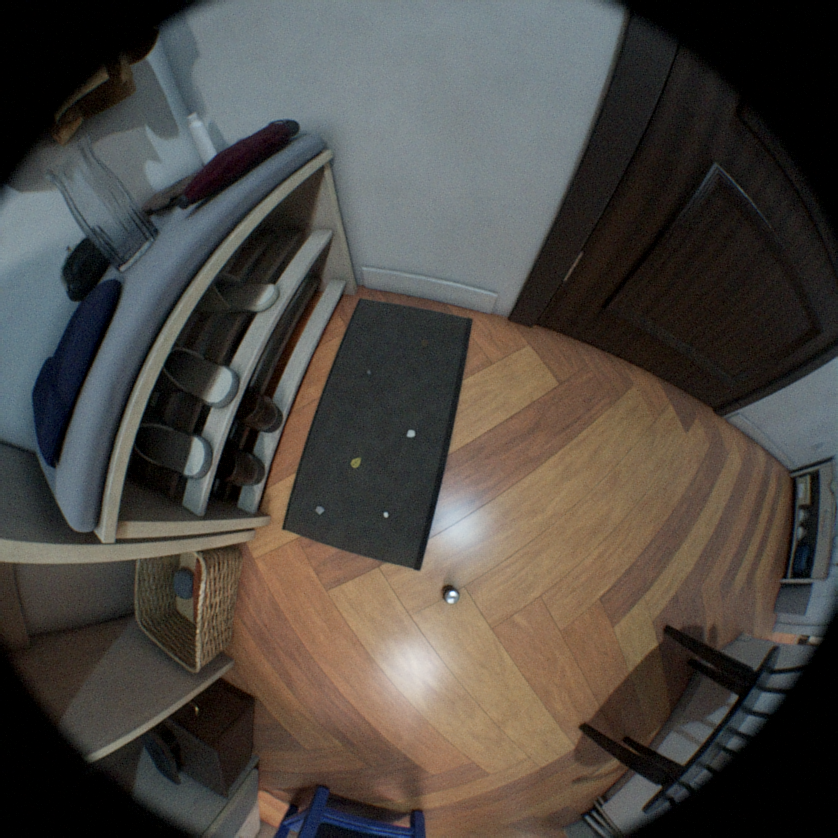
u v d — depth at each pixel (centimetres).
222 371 36.7
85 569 22.0
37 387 10.8
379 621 47.4
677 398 61.5
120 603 29.8
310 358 64.7
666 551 48.3
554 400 61.2
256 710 36.6
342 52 11.9
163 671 23.4
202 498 32.8
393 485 55.5
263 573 49.9
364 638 46.1
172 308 20.1
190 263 19.3
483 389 61.9
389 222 48.4
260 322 41.2
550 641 44.3
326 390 61.6
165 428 32.5
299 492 55.0
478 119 22.7
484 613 47.6
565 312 58.4
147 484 31.6
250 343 40.0
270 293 41.1
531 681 40.9
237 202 21.1
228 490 50.1
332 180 37.4
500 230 43.4
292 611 47.5
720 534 46.8
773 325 19.0
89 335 12.9
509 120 21.3
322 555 51.6
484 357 64.4
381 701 40.5
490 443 58.3
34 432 11.9
